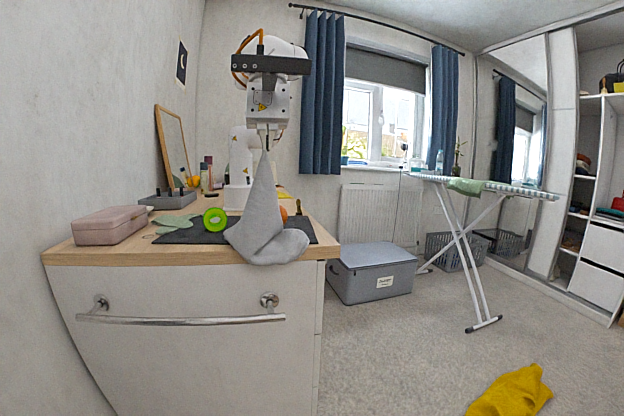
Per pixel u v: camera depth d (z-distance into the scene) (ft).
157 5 2.205
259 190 1.324
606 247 3.283
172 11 2.733
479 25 4.775
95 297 1.144
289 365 1.669
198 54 4.723
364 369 3.188
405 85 6.678
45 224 1.080
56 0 0.741
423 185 7.298
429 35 5.964
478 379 2.722
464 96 6.843
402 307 4.828
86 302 1.150
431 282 5.921
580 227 4.895
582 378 2.091
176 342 1.390
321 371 3.157
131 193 2.441
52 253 1.012
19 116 0.758
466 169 7.617
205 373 1.512
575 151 3.916
